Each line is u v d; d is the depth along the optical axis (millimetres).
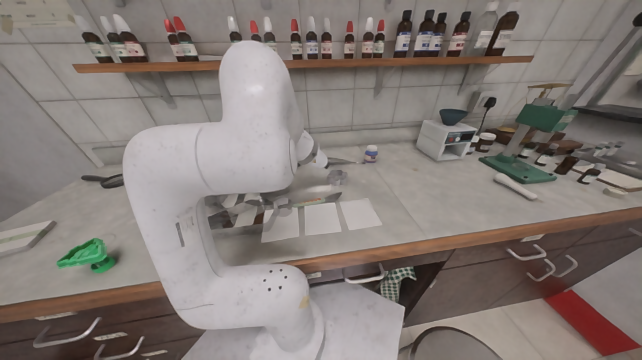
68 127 647
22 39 507
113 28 458
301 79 675
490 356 513
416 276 670
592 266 782
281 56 624
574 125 877
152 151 160
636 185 549
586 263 741
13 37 502
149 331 473
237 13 545
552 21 695
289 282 238
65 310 328
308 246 396
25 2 470
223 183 174
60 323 384
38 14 485
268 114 169
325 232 427
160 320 447
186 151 160
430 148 724
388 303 465
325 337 405
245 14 549
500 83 809
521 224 439
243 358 383
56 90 582
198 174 166
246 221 461
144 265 365
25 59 531
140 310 405
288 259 371
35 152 676
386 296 820
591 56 802
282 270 251
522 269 657
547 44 742
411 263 484
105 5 495
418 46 576
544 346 898
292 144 191
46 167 713
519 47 731
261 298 225
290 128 270
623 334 801
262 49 176
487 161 675
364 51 549
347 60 523
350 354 386
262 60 171
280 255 379
